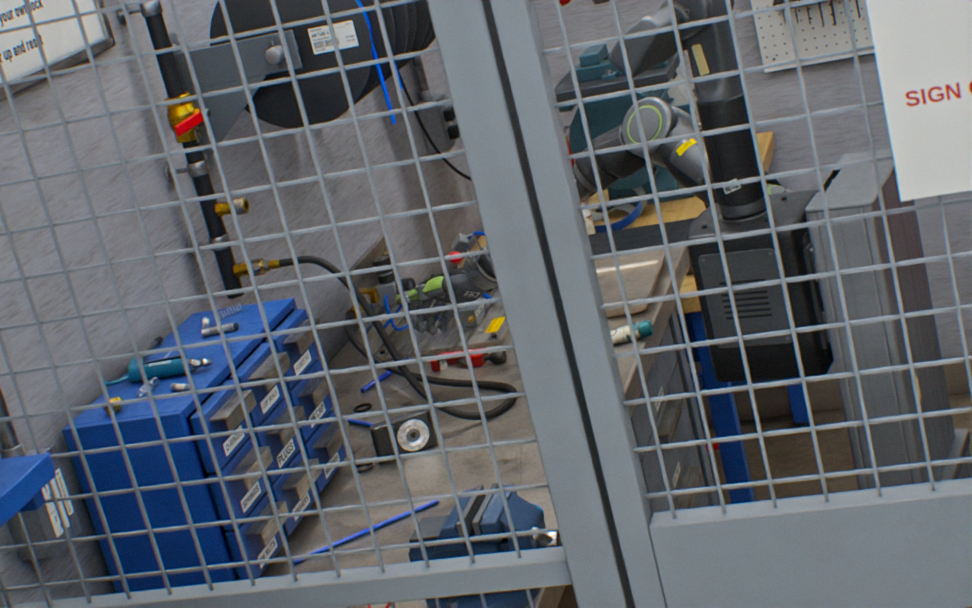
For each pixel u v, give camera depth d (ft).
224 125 8.761
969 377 5.045
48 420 7.106
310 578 5.854
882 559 5.255
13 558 6.724
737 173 7.081
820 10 13.676
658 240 11.427
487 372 9.187
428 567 5.718
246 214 9.245
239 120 9.340
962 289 14.380
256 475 5.764
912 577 5.253
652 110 8.143
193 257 8.576
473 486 7.769
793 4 4.812
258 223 9.375
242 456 7.278
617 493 5.386
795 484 13.738
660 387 9.922
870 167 7.075
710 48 6.963
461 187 12.954
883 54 4.738
